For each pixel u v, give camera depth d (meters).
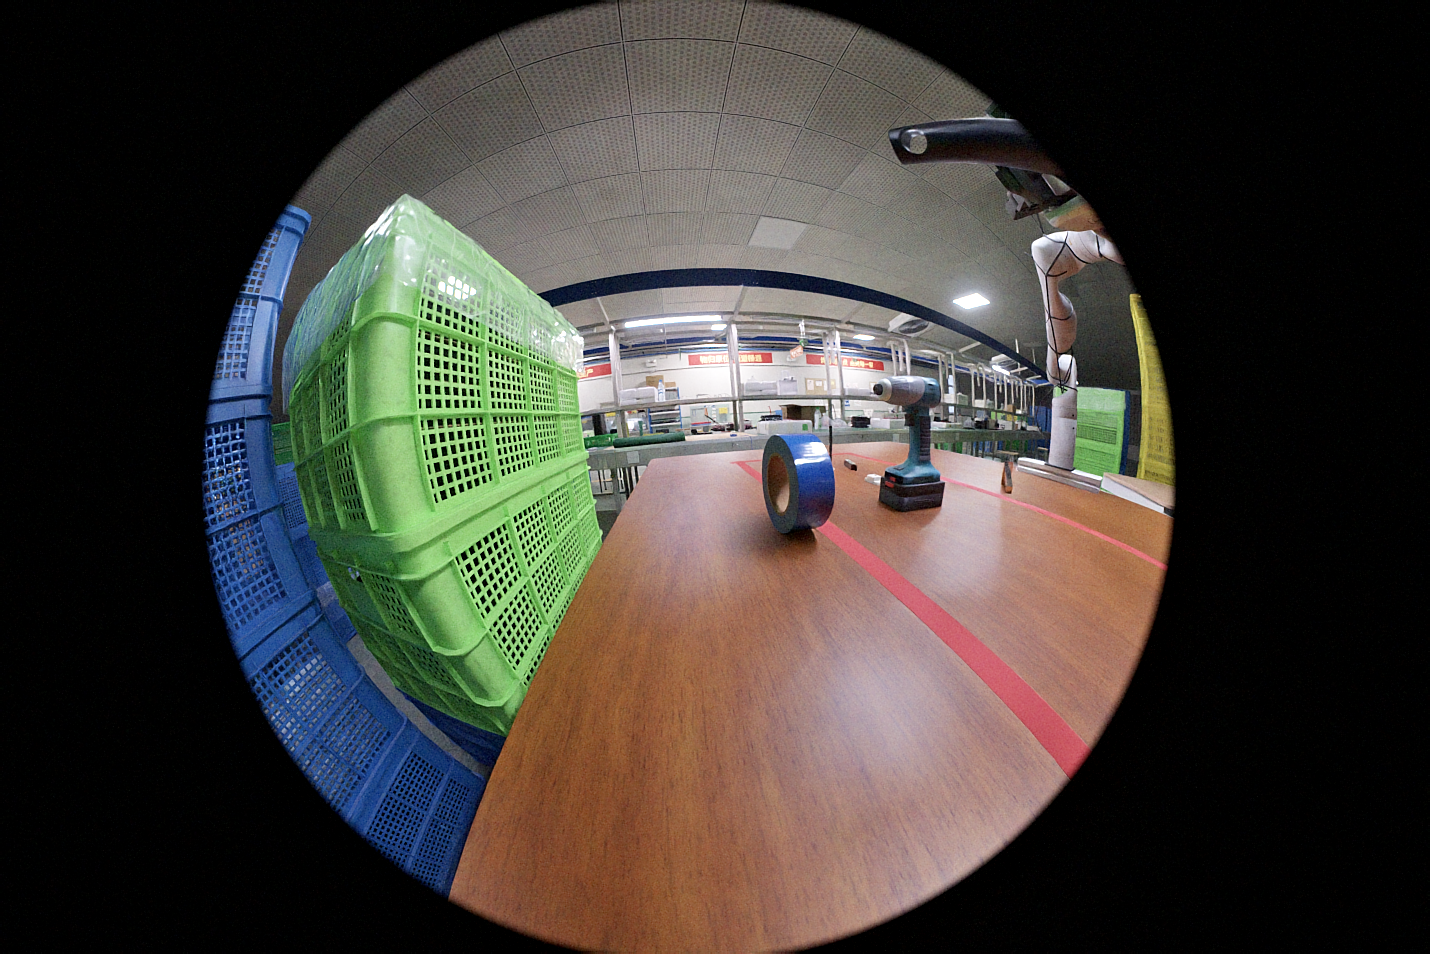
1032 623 0.069
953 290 2.182
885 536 0.275
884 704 0.087
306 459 0.114
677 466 0.896
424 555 0.191
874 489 0.456
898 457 0.745
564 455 0.626
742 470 0.743
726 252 2.542
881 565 0.220
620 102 0.447
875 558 0.235
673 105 0.521
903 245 1.694
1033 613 0.075
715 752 0.086
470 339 0.270
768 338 3.171
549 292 1.482
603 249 2.227
